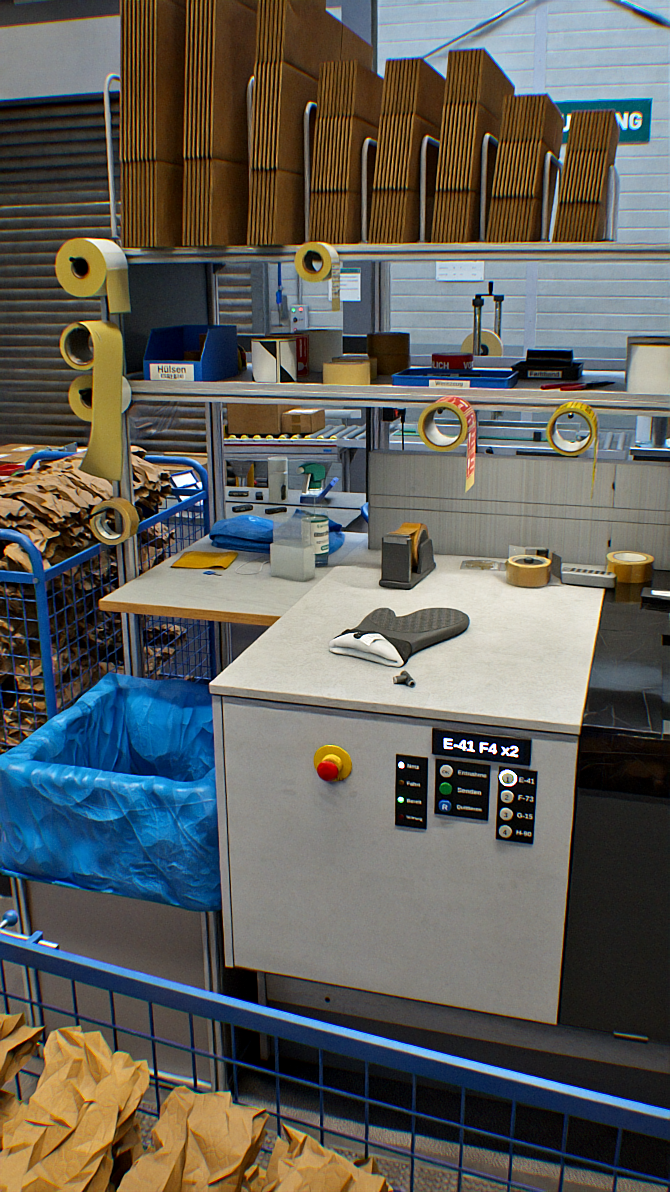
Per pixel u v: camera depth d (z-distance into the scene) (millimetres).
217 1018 1085
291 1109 2240
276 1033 1060
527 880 1842
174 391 2432
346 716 1851
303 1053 2342
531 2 5961
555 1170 2073
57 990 2323
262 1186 1018
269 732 1906
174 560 2747
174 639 3417
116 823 2096
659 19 5775
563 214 2100
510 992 1919
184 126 2151
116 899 2195
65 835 2158
